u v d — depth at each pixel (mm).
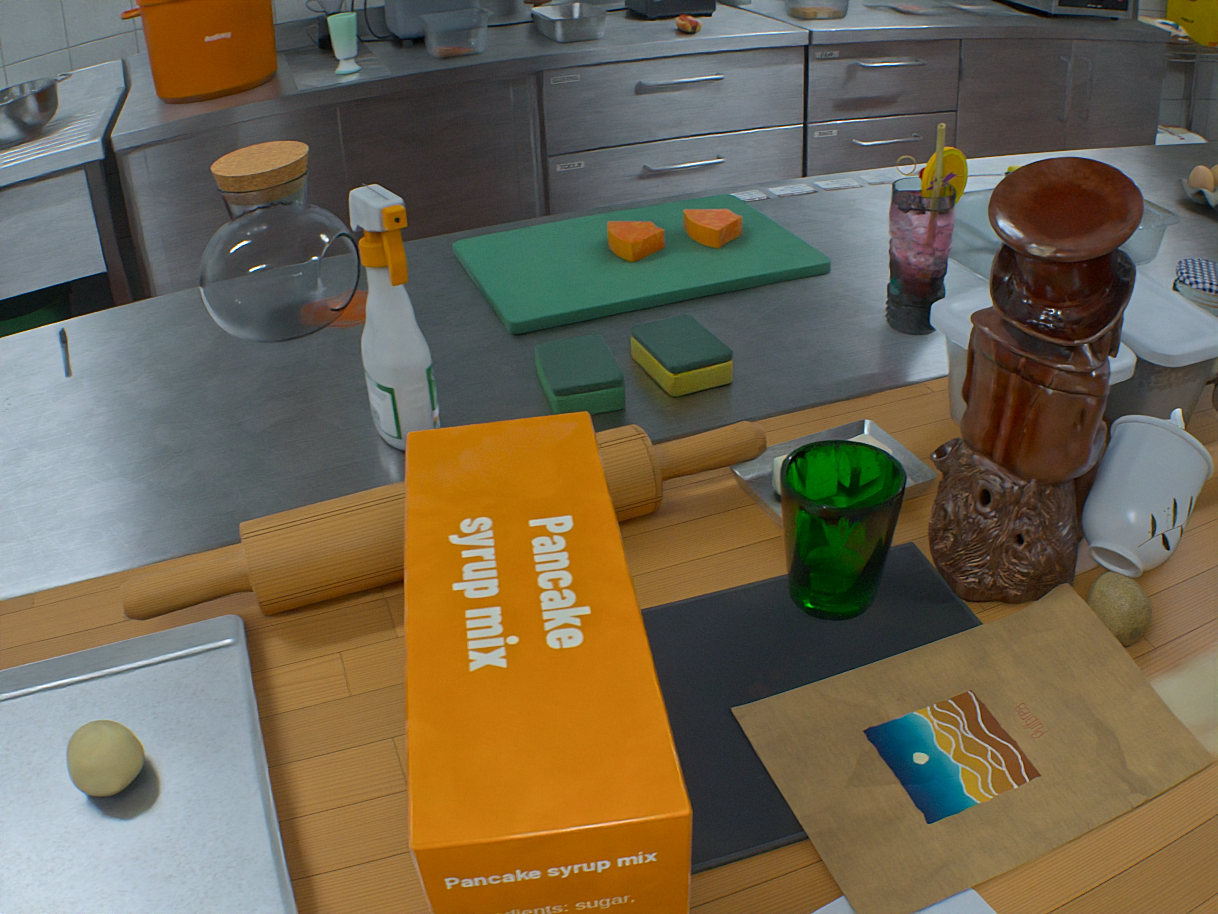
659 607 720
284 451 915
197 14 2097
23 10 2358
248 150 1057
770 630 695
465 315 1129
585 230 1281
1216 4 3308
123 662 682
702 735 621
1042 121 2919
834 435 871
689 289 1128
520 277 1169
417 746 271
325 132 2265
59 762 606
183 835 562
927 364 998
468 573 329
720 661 673
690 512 815
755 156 2670
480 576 328
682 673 666
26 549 805
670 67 2464
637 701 283
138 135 2082
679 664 673
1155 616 682
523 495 361
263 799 587
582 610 313
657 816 251
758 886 531
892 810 562
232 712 648
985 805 559
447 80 2279
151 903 520
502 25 2694
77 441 952
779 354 1024
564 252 1224
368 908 526
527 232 1285
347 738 631
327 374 1033
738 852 547
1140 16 3398
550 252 1226
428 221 2492
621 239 1188
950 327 837
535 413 949
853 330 1063
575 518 350
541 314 1086
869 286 1153
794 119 2651
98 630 719
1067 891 506
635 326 1014
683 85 2501
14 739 621
